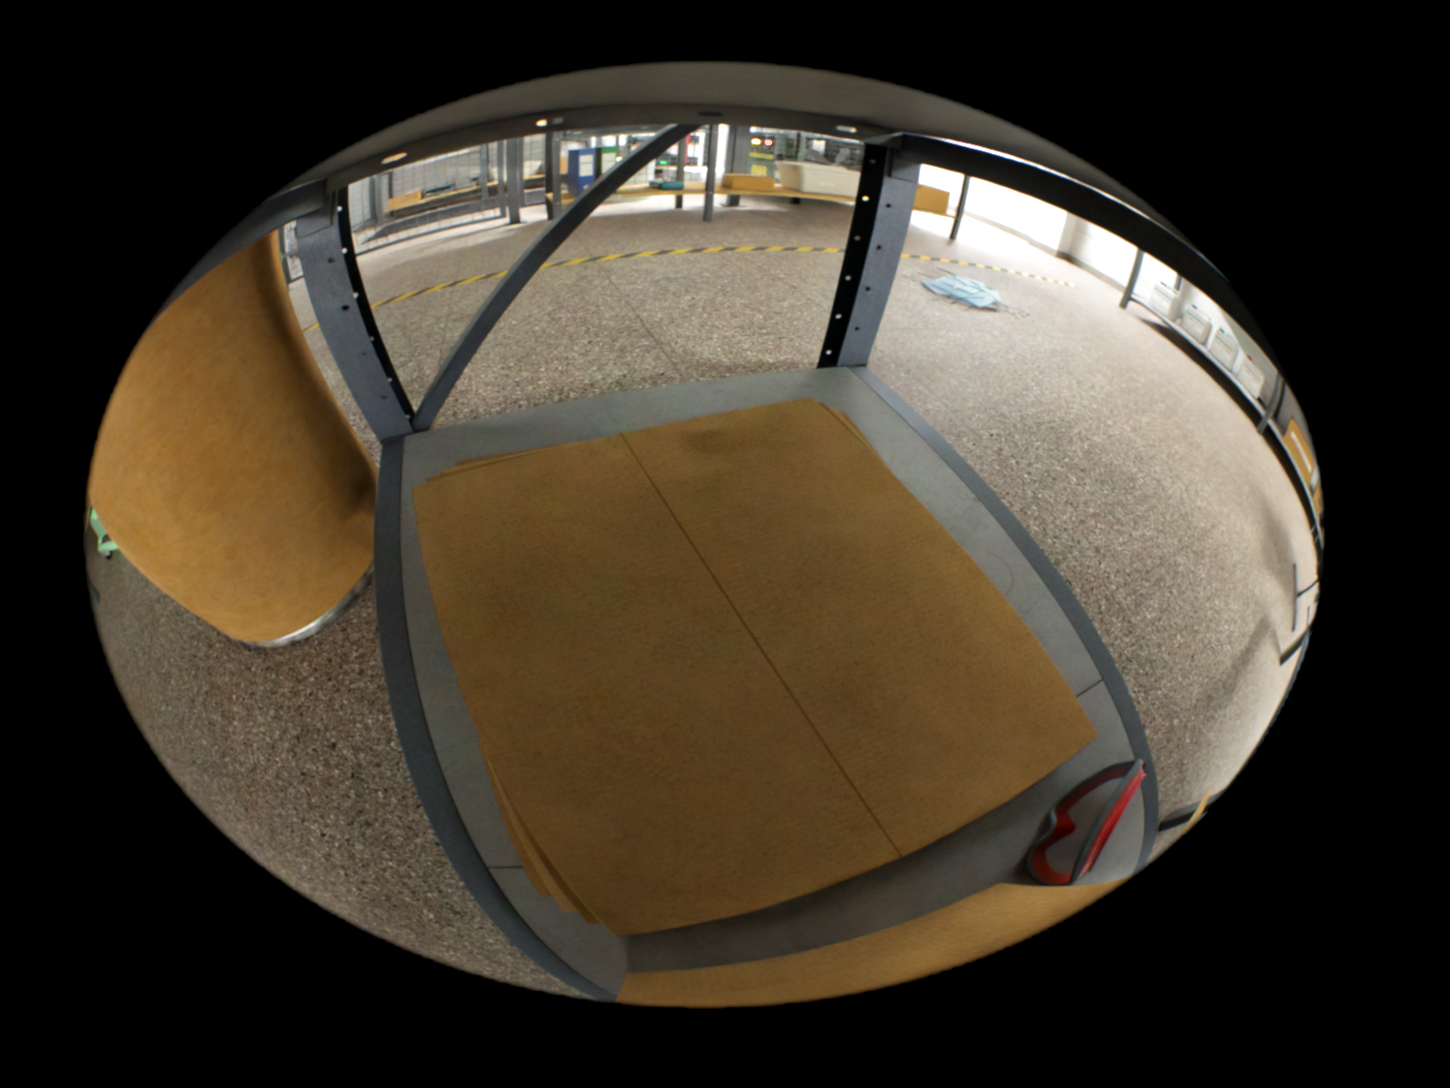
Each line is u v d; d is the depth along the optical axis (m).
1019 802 0.292
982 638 0.361
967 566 0.405
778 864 0.249
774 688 0.336
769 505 0.438
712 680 0.339
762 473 0.461
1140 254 1.225
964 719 0.318
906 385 0.865
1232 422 1.078
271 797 0.341
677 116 0.238
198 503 0.287
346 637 0.515
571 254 1.309
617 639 0.356
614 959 0.192
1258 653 0.485
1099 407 0.907
